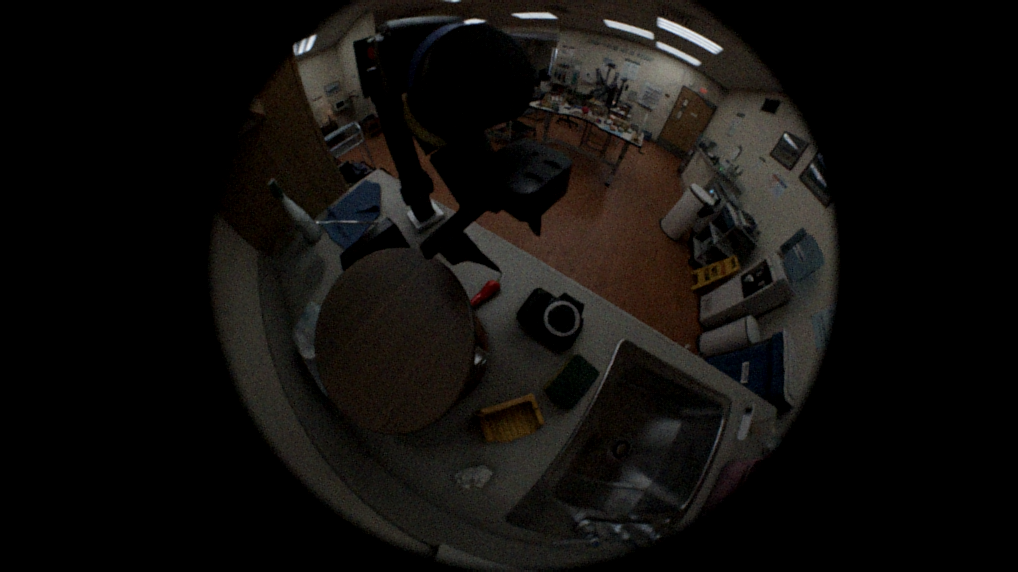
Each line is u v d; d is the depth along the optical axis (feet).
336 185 1.596
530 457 0.744
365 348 0.477
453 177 0.457
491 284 1.237
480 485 0.535
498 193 0.337
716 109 7.417
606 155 9.366
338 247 1.334
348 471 0.307
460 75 0.178
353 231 1.435
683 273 5.360
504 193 0.320
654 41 5.417
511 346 1.127
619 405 1.363
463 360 0.521
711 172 5.588
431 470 0.606
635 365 1.132
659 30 3.558
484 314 1.219
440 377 0.481
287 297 0.946
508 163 0.330
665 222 6.194
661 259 5.555
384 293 0.595
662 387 1.180
